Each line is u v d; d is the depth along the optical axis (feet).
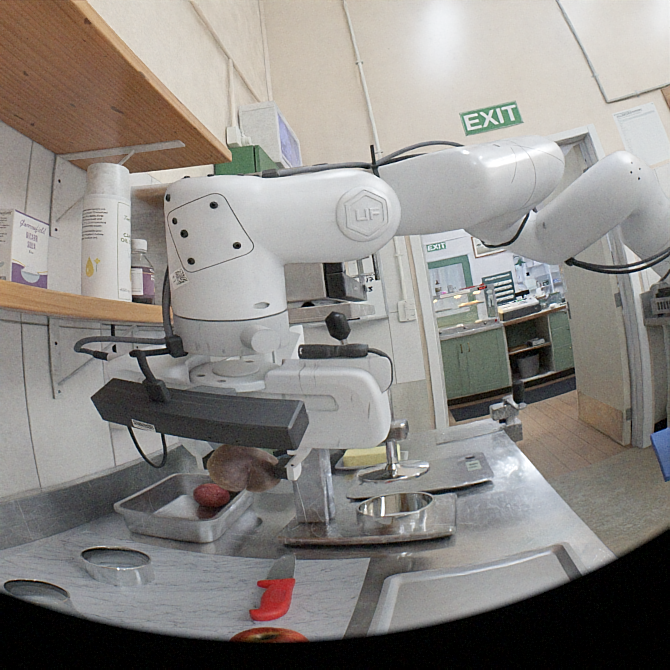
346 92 8.889
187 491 1.735
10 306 0.826
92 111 2.122
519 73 8.210
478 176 1.268
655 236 1.360
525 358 11.506
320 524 1.182
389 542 0.943
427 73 8.706
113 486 1.499
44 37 1.627
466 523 0.974
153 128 2.306
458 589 0.395
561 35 8.409
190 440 0.809
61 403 1.695
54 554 0.672
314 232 0.962
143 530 1.092
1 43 1.633
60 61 1.763
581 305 7.185
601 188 1.392
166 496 1.585
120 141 2.422
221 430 0.620
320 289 2.416
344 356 0.838
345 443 0.705
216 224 0.923
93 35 1.642
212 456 0.767
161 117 2.209
